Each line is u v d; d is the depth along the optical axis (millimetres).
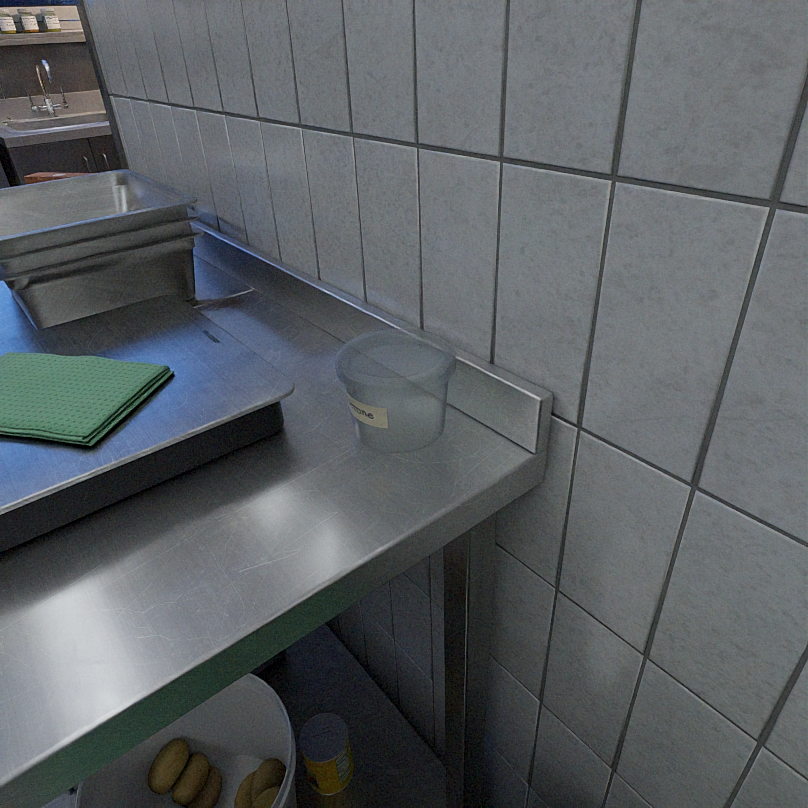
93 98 3223
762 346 367
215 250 979
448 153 518
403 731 1036
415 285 623
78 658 383
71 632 400
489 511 526
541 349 515
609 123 392
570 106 409
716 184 354
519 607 694
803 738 450
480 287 547
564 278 468
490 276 531
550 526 594
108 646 390
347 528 471
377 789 959
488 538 605
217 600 417
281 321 811
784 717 457
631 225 407
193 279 878
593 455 513
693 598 484
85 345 658
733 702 491
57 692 364
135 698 359
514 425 546
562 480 555
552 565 615
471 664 698
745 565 435
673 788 594
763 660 453
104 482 489
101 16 1059
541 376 527
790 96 310
